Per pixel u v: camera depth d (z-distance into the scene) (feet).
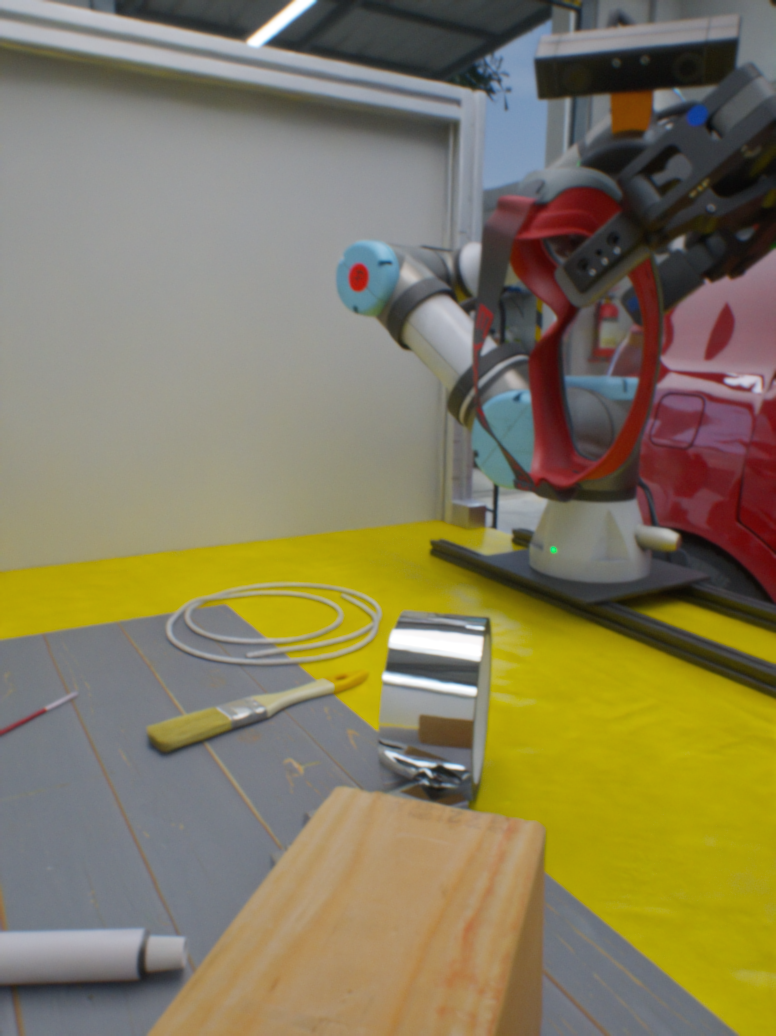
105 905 1.244
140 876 1.313
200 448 3.329
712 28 1.595
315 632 2.390
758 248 1.238
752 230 1.249
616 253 1.092
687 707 1.955
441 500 3.948
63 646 2.291
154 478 3.257
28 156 2.810
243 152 3.181
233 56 2.978
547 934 1.193
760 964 1.144
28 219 2.848
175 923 1.208
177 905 1.246
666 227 1.056
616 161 1.731
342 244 3.471
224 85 3.058
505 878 0.864
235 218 3.216
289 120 3.249
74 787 1.571
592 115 16.635
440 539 3.325
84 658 2.206
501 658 2.247
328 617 2.566
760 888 1.305
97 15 2.717
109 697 1.968
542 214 1.119
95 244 2.974
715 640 2.402
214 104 3.090
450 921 0.801
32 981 1.073
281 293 3.375
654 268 1.264
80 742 1.746
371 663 2.202
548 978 1.111
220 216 3.185
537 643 2.363
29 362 2.940
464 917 0.806
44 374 2.973
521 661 2.227
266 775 1.622
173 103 3.015
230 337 3.301
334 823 0.970
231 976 0.734
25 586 2.852
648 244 1.074
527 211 1.111
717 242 1.325
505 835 0.941
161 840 1.408
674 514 6.116
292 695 1.929
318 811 1.001
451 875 0.871
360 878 0.868
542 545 2.868
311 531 3.670
